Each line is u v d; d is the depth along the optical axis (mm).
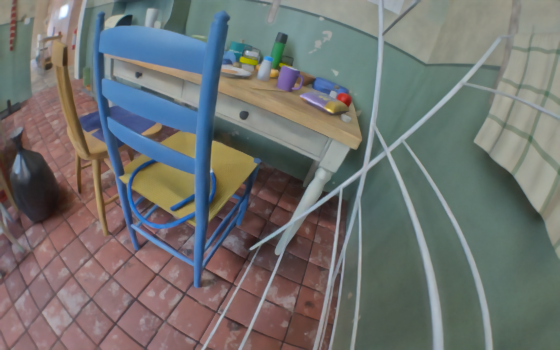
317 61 1197
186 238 899
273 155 1640
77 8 1695
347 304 744
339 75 1194
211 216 541
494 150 257
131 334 434
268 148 1625
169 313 582
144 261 713
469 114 478
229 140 1714
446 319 258
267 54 1274
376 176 1206
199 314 626
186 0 1155
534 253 110
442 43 764
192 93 715
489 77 372
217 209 569
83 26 1523
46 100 1272
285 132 670
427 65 935
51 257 445
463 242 163
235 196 975
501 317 112
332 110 635
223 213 1114
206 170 374
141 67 736
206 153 345
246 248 972
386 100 1162
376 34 989
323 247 1128
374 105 480
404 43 950
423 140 775
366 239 935
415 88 1048
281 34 1048
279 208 1299
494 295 167
